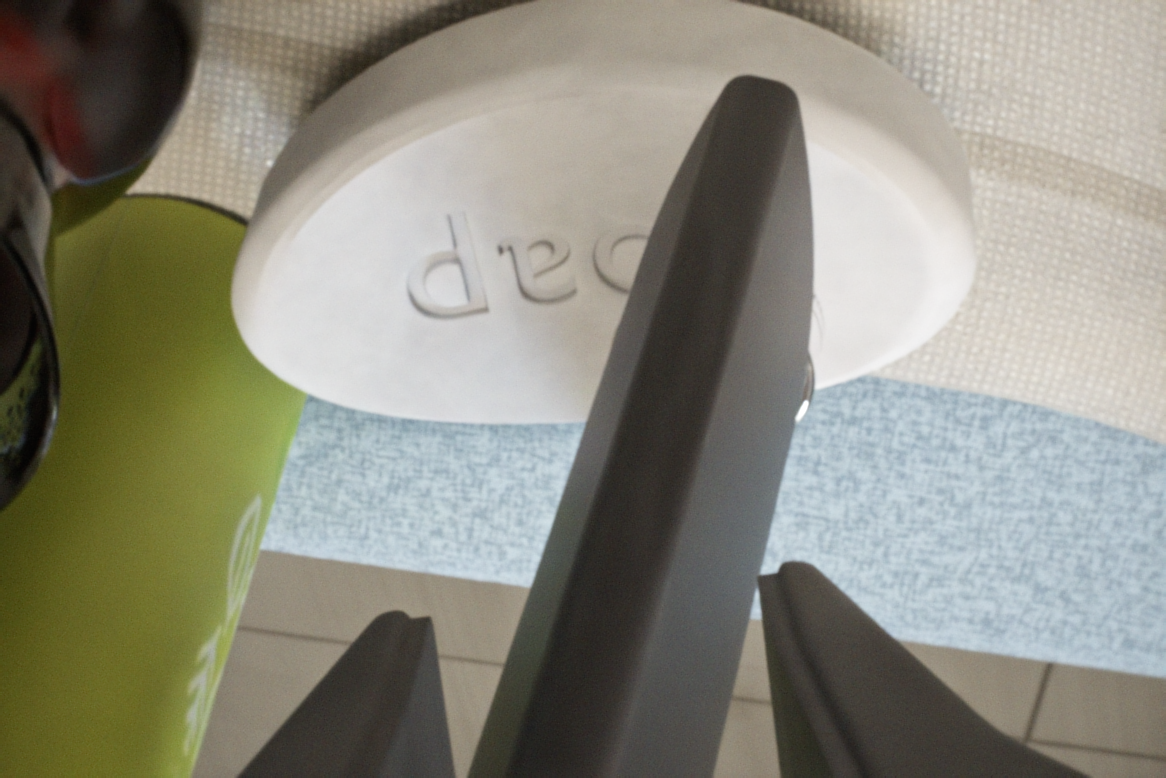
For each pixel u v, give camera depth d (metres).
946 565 0.363
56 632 0.273
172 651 0.284
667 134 0.287
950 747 0.088
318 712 0.101
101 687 0.272
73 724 0.266
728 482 0.226
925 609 0.369
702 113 0.284
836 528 0.361
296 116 0.323
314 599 1.582
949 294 0.289
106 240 0.324
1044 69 0.310
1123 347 0.334
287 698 1.640
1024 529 0.358
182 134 0.325
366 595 1.576
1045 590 0.365
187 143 0.326
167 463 0.297
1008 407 0.345
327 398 0.309
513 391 0.312
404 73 0.298
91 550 0.283
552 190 0.293
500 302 0.303
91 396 0.300
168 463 0.297
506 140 0.289
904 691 0.094
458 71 0.292
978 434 0.348
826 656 0.100
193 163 0.328
